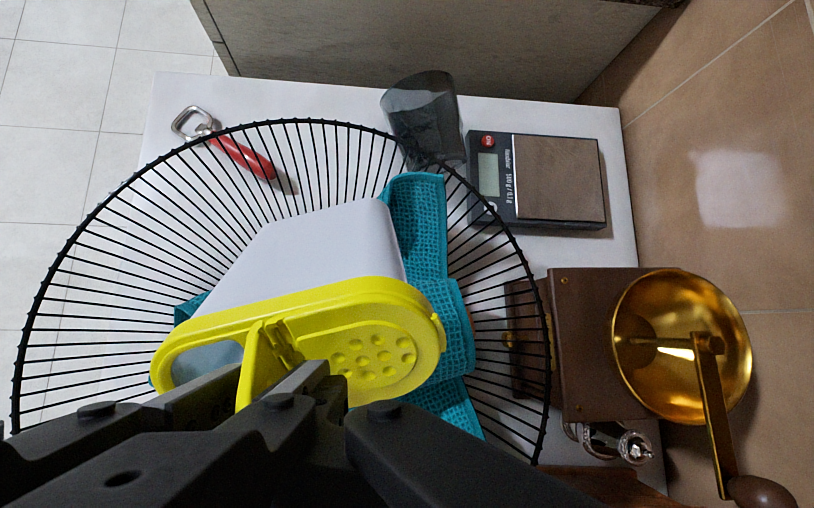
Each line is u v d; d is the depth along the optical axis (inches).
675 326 10.99
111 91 46.41
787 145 10.93
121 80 46.86
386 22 16.69
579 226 15.71
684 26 14.68
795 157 10.72
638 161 16.92
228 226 13.69
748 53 12.15
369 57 18.89
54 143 44.28
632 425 14.86
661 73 15.76
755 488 7.44
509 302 14.95
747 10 12.23
